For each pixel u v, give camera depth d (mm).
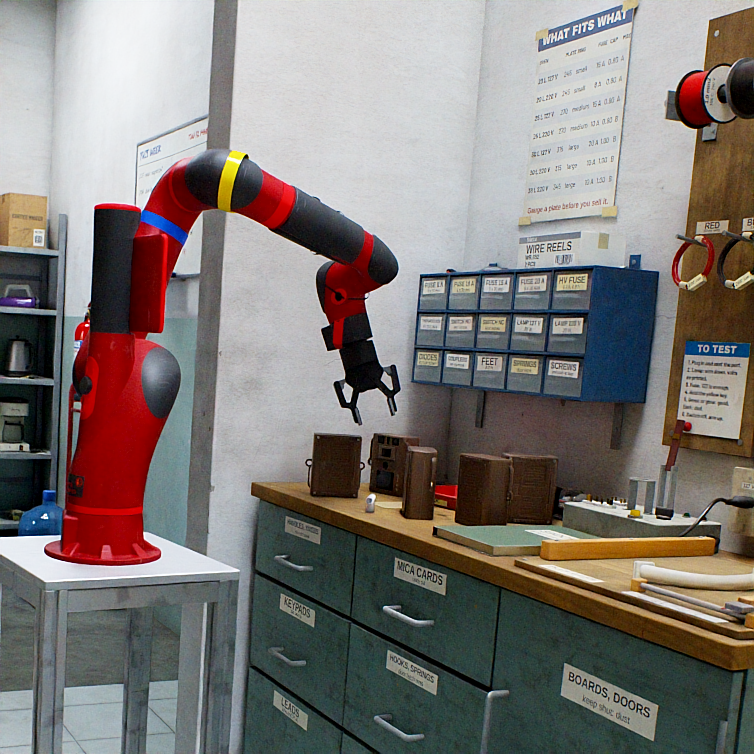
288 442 2723
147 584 1878
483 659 1856
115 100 5483
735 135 2020
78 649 4416
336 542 2317
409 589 2063
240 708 2786
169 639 4638
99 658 4311
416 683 2042
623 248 2257
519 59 2622
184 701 2829
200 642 2727
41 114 6577
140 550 1985
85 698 3833
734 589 1633
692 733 1446
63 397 6396
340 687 2304
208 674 1990
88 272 5922
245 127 2557
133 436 1946
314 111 2615
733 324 2027
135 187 5155
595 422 2393
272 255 2631
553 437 2518
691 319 2117
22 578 1890
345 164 2666
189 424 4581
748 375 1997
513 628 1783
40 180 6634
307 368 2711
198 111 4479
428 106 2726
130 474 1958
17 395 6781
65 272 6348
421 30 2687
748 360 1995
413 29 2679
